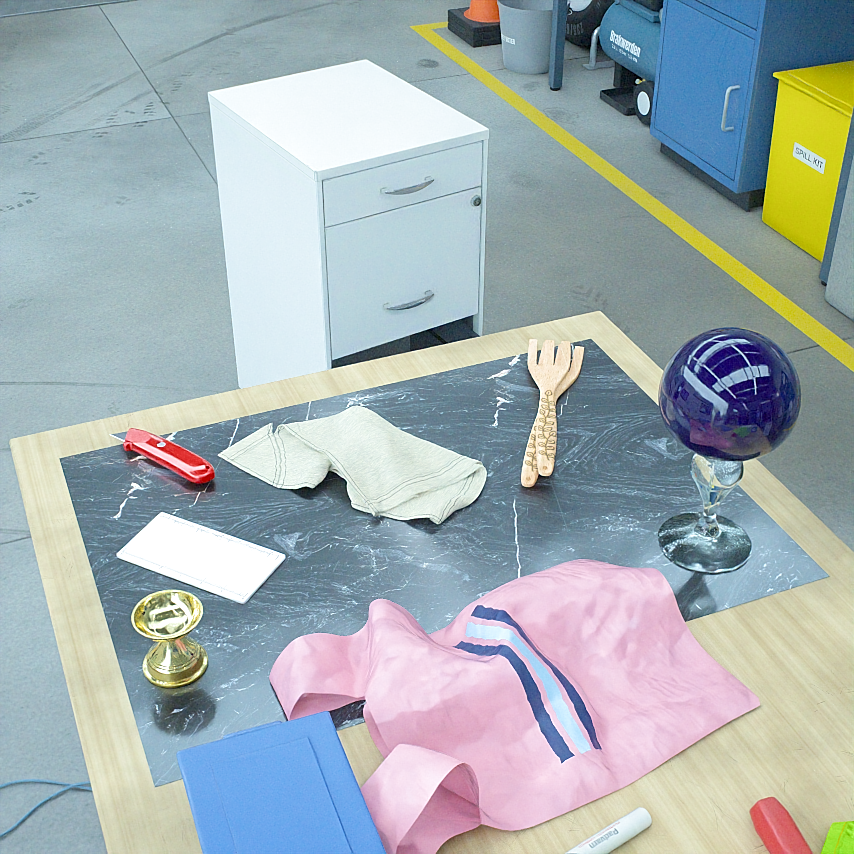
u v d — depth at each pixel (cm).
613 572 119.3
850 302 325.5
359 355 290.8
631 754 108.0
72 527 134.4
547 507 136.9
